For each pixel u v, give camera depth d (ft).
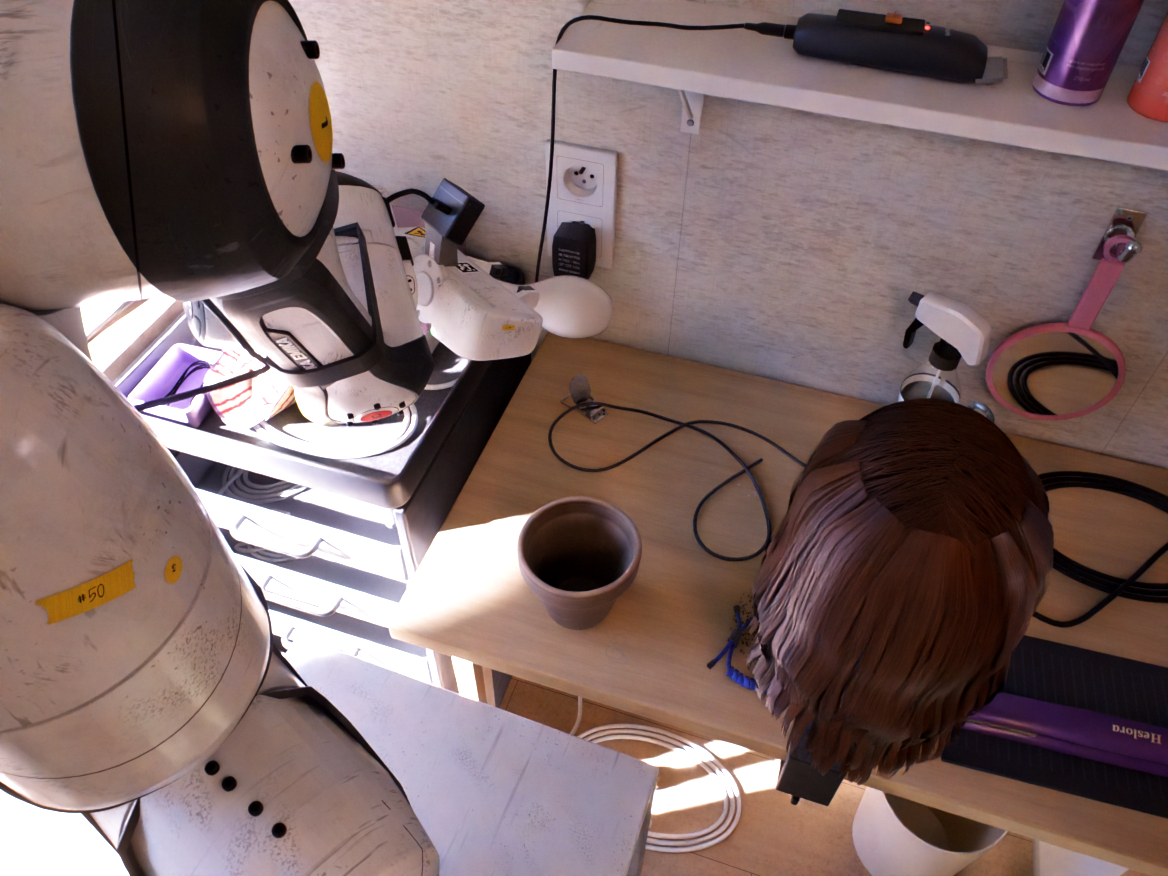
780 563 2.004
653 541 3.107
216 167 0.766
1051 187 2.818
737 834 4.831
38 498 0.783
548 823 2.505
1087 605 2.959
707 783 5.017
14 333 0.808
